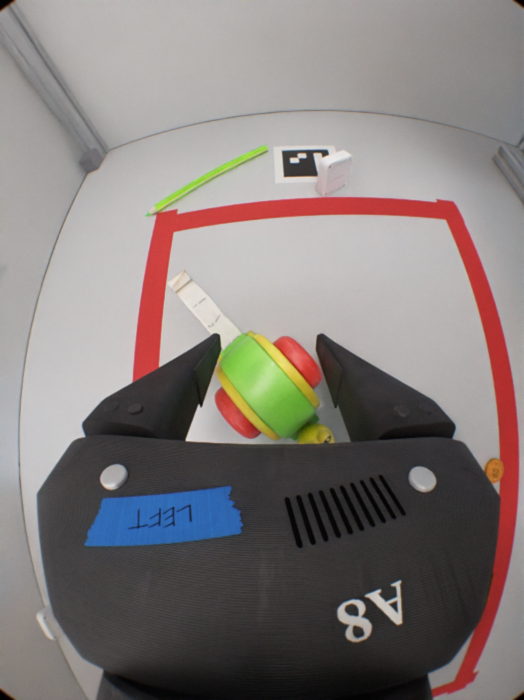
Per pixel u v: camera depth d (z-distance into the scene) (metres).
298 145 0.248
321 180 0.201
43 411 0.197
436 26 0.106
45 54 0.108
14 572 0.128
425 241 0.200
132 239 0.233
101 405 0.065
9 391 0.189
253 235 0.217
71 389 0.199
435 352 0.175
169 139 0.281
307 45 0.173
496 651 0.080
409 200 0.213
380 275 0.195
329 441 0.131
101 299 0.219
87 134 0.241
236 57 0.190
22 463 0.185
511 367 0.163
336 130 0.252
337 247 0.205
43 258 0.236
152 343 0.200
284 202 0.223
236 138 0.263
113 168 0.280
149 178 0.259
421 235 0.201
